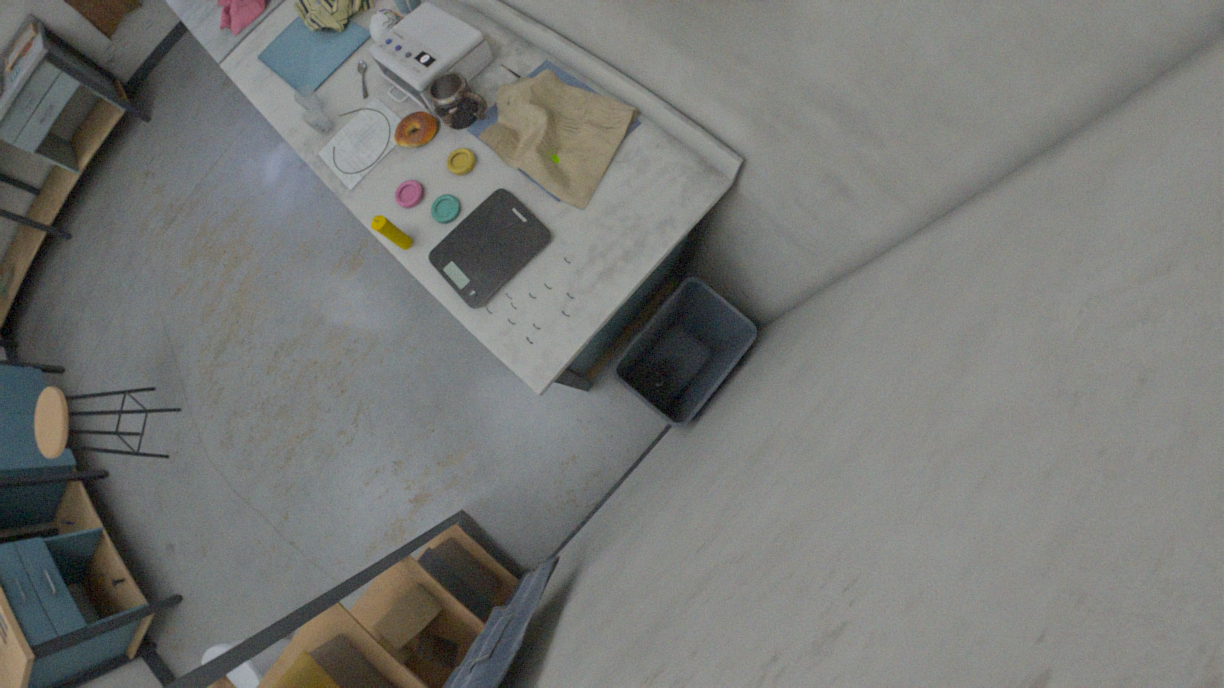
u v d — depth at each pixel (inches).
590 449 66.40
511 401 67.22
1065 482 5.71
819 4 16.82
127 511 62.51
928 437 10.66
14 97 40.21
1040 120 13.18
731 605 13.04
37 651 28.23
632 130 35.08
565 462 66.09
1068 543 4.92
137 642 51.42
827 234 32.33
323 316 68.70
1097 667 3.25
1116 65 9.09
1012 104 13.71
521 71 36.01
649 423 66.99
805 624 9.37
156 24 70.71
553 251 33.67
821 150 25.44
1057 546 5.08
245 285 69.39
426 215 34.04
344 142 34.95
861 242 29.87
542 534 64.57
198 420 65.75
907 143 19.96
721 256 50.86
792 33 19.42
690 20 23.38
